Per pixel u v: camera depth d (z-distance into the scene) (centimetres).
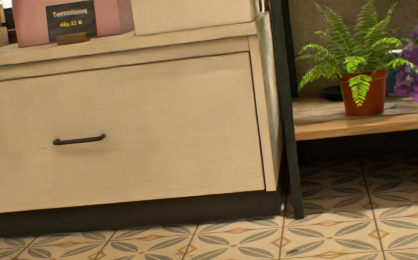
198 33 169.6
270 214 180.7
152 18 171.3
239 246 162.5
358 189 192.9
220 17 169.2
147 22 171.6
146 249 168.3
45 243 181.9
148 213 184.6
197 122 174.8
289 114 170.8
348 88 179.6
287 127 171.5
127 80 175.0
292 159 172.7
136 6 171.2
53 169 181.6
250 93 171.9
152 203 184.0
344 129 170.1
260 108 172.2
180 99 174.2
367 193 188.4
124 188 180.2
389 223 164.3
